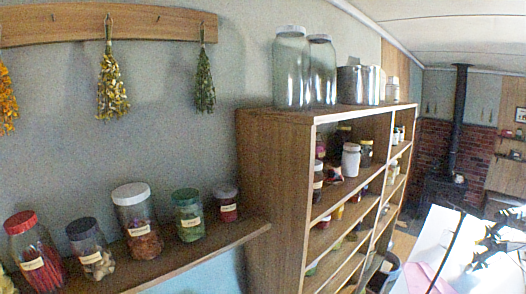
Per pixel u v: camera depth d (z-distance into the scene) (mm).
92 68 396
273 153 582
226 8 583
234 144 709
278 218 620
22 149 321
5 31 238
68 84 368
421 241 1325
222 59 616
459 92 2273
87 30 354
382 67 1496
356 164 823
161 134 542
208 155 652
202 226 520
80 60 373
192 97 580
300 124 491
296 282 613
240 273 855
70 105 380
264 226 584
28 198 339
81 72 381
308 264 622
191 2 510
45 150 357
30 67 303
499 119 2133
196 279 704
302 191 527
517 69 1639
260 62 713
